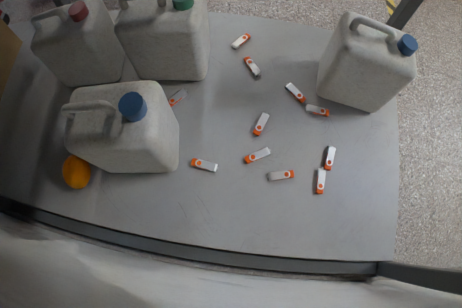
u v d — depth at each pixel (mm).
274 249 646
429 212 802
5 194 660
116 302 293
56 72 630
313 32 786
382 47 505
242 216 663
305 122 718
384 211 666
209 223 659
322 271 650
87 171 635
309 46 773
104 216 657
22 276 259
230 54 761
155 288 406
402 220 797
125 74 746
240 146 701
